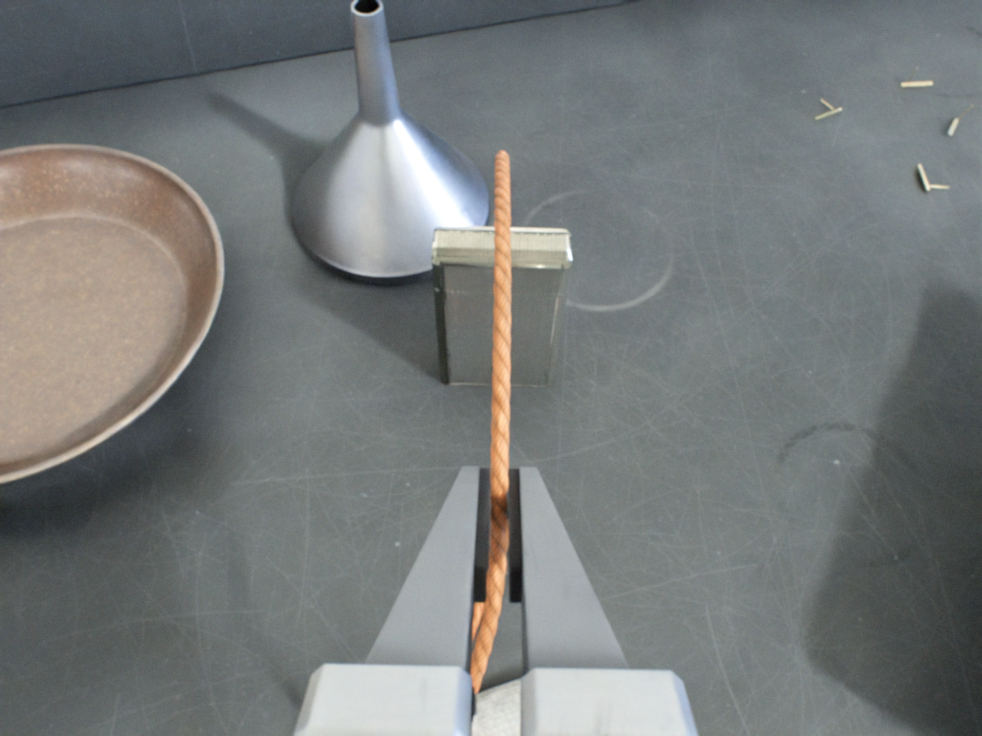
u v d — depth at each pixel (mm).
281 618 248
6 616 247
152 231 322
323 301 312
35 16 338
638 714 86
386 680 90
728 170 352
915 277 322
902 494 272
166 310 304
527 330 262
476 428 283
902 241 332
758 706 236
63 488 270
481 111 371
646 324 308
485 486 148
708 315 311
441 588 113
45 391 285
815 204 342
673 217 337
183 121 365
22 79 359
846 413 288
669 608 251
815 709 235
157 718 232
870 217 338
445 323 261
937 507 269
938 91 382
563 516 266
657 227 334
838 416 287
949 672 241
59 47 352
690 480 274
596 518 266
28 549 258
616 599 252
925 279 321
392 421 285
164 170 313
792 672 241
